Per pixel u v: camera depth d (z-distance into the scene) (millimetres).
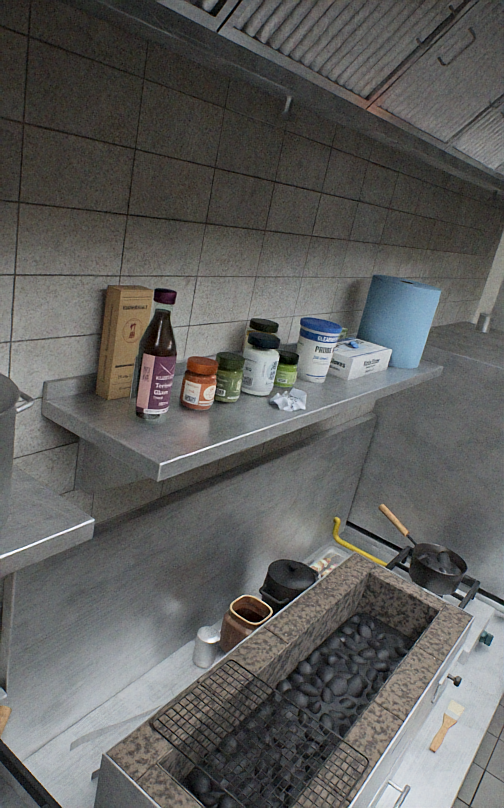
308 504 1958
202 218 1113
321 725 1140
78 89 824
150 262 1049
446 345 2082
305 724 1249
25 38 743
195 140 1029
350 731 1143
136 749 1023
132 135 922
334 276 1601
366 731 1149
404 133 1458
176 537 1385
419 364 1718
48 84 787
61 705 1265
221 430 978
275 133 1191
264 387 1167
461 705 1596
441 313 2438
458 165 1806
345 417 2025
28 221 836
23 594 1052
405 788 1279
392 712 1207
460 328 2516
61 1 754
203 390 1022
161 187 1006
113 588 1260
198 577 1541
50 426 1003
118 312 955
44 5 747
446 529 2107
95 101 851
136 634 1401
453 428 2030
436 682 1375
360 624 1597
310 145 1299
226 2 817
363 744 1119
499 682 1706
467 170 1880
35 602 1084
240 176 1155
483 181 2037
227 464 1513
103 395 1012
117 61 855
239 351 1357
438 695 1462
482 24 1174
